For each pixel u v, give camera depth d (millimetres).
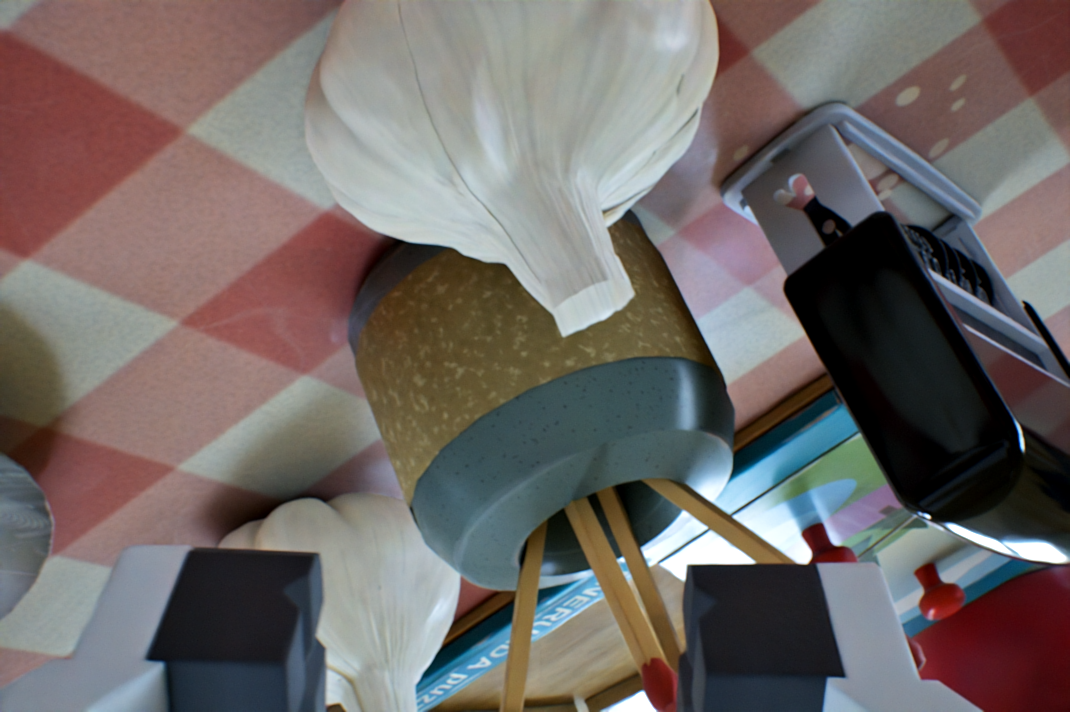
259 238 274
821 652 111
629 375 265
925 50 301
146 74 233
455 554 277
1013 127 336
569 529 296
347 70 214
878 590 118
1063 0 304
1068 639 595
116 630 111
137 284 272
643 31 213
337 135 220
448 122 210
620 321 270
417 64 210
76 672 106
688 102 227
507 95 213
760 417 407
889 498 461
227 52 235
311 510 335
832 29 285
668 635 293
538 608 431
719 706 110
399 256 283
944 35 299
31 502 287
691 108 228
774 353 381
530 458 262
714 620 114
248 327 294
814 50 288
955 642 607
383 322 283
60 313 270
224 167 256
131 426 306
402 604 335
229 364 301
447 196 215
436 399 271
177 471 326
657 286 283
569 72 214
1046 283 405
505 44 211
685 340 278
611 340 268
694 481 281
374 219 232
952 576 545
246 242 273
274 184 263
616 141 220
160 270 271
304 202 270
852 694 106
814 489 434
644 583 293
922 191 344
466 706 491
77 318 273
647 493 293
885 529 481
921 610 519
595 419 262
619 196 232
